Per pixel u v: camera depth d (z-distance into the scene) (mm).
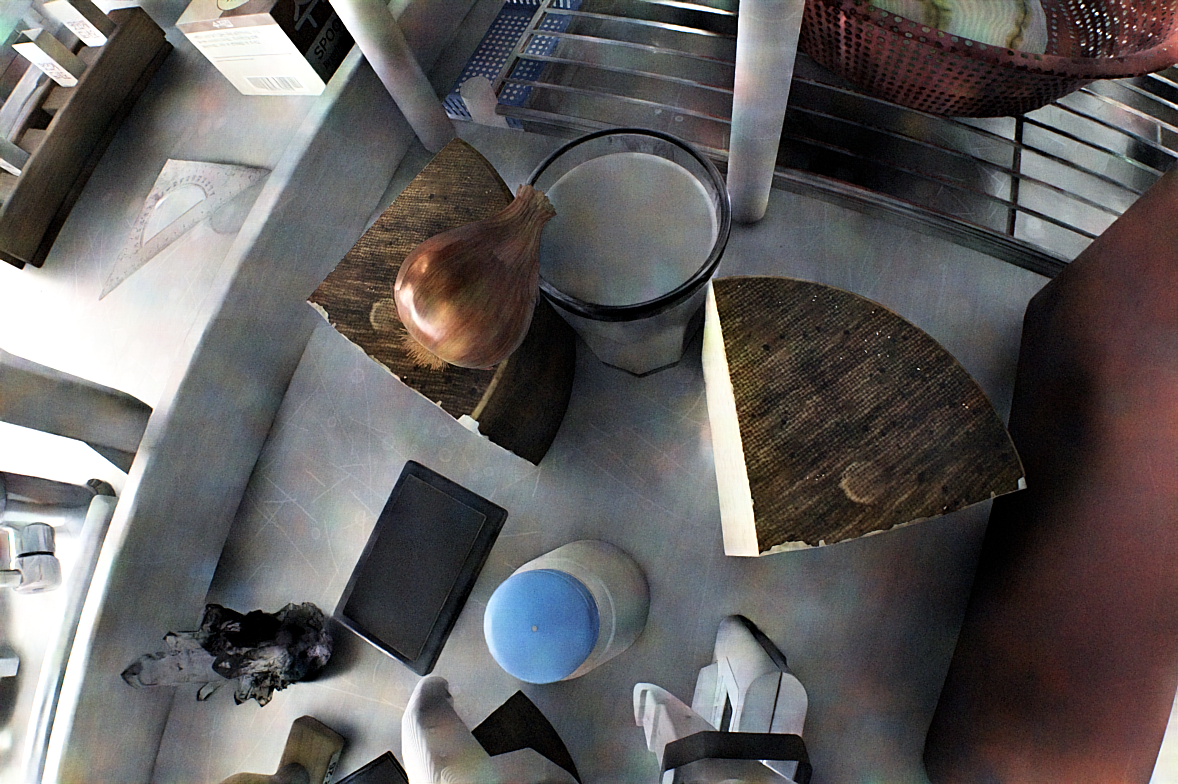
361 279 235
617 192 223
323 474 326
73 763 233
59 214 429
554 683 278
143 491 256
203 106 436
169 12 455
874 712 250
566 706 274
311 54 367
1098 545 162
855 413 190
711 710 217
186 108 441
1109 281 194
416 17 354
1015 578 212
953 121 373
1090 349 200
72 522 314
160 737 298
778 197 324
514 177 355
